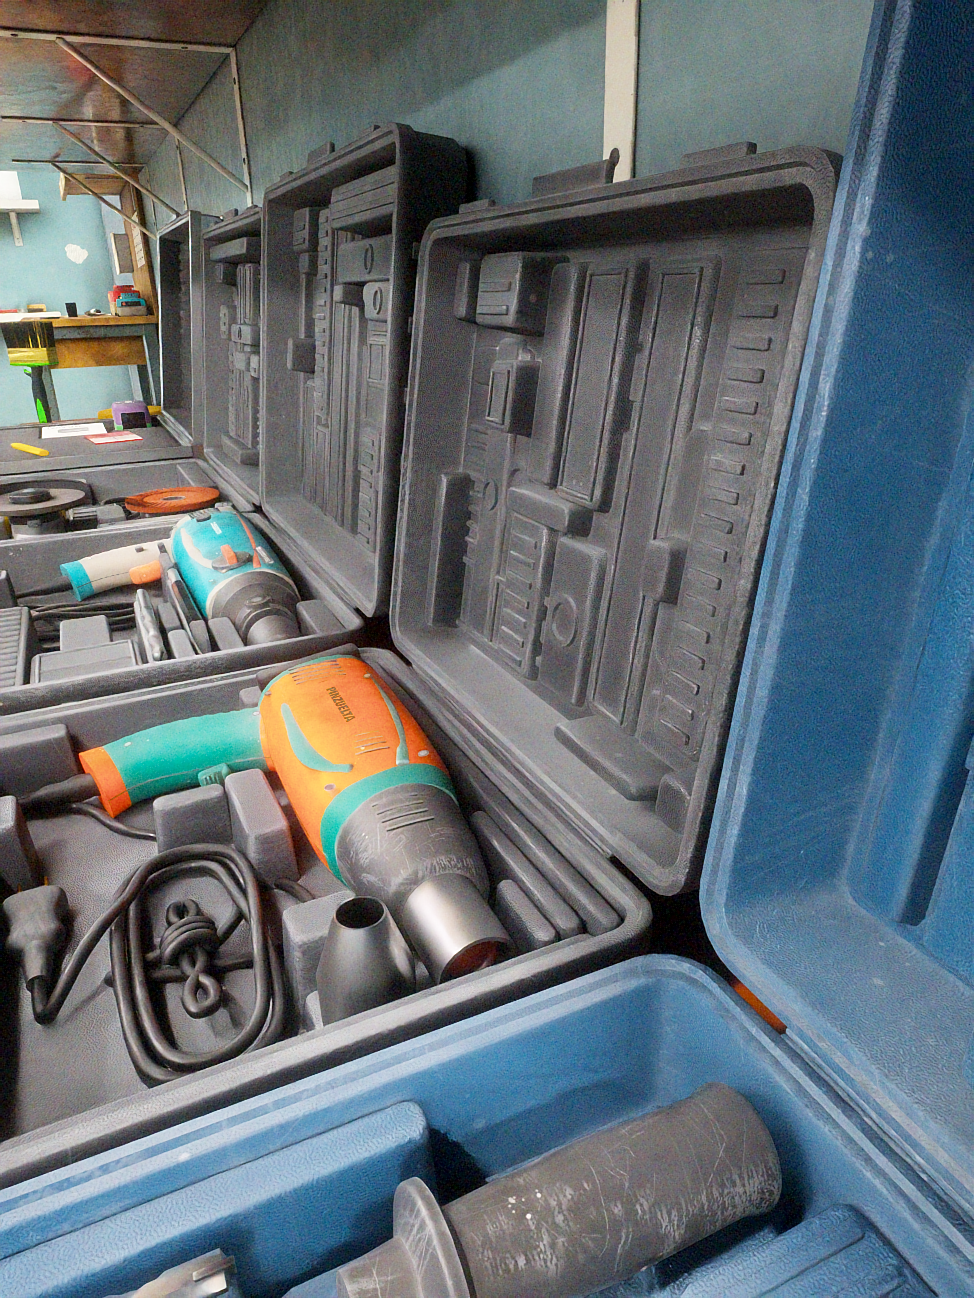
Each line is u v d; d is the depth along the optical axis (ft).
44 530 3.290
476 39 1.812
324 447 2.878
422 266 1.849
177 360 5.656
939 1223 0.733
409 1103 0.882
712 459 1.214
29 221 11.705
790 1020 0.906
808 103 1.092
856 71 1.023
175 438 4.855
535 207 1.417
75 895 1.532
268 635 2.200
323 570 2.553
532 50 1.631
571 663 1.587
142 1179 0.795
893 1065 0.827
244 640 2.328
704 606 1.242
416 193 1.857
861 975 0.943
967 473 0.880
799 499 0.858
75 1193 0.781
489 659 1.925
